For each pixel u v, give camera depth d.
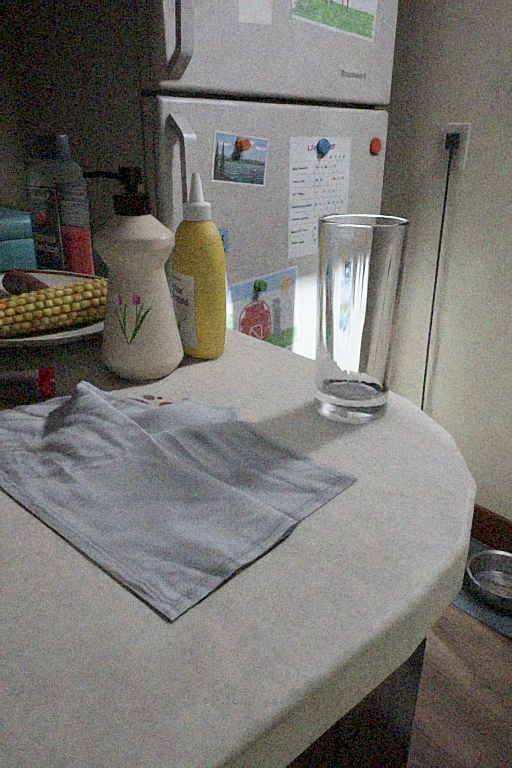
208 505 0.330
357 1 1.357
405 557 0.299
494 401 1.630
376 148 1.531
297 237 1.453
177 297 0.556
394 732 0.361
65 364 0.548
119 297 0.489
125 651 0.242
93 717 0.214
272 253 1.415
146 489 0.348
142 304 0.490
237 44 1.184
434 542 0.310
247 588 0.277
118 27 1.150
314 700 0.231
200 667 0.235
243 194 1.305
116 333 0.497
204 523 0.316
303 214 1.444
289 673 0.233
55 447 0.379
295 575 0.285
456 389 1.713
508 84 1.398
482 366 1.631
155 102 1.119
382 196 1.743
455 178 1.556
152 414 0.410
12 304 0.585
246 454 0.389
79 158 1.406
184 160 1.131
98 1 1.181
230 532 0.310
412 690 0.360
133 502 0.335
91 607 0.264
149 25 1.074
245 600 0.269
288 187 1.386
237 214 1.311
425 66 1.543
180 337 0.571
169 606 0.264
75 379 0.514
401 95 1.616
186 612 0.262
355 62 1.409
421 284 1.716
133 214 0.473
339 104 1.512
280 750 0.225
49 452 0.378
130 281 0.484
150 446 0.382
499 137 1.444
